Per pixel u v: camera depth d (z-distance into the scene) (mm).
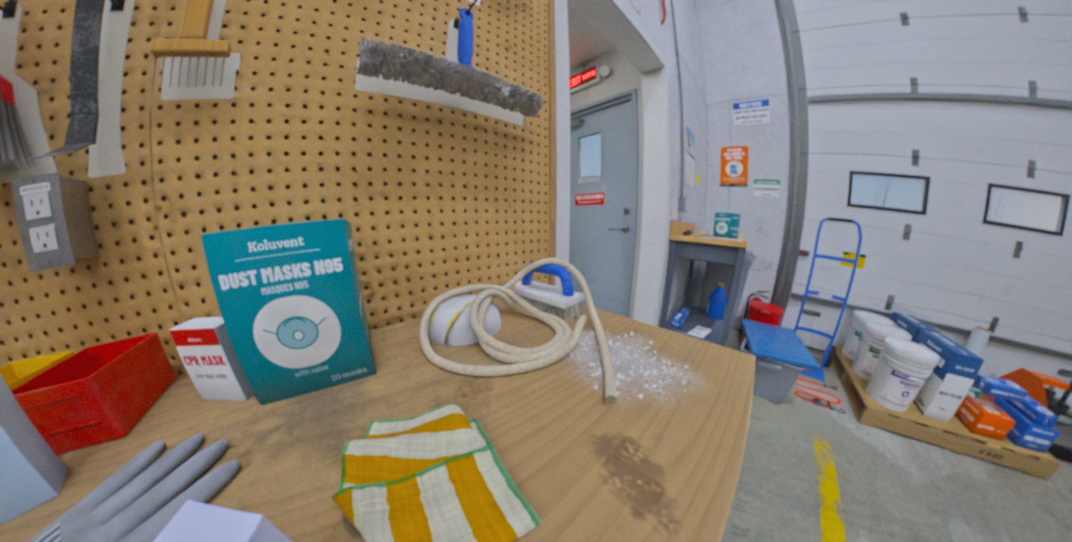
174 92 104
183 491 58
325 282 197
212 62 124
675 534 92
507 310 467
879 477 414
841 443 646
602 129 1625
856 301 1190
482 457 144
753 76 1457
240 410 144
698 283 2363
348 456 124
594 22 776
